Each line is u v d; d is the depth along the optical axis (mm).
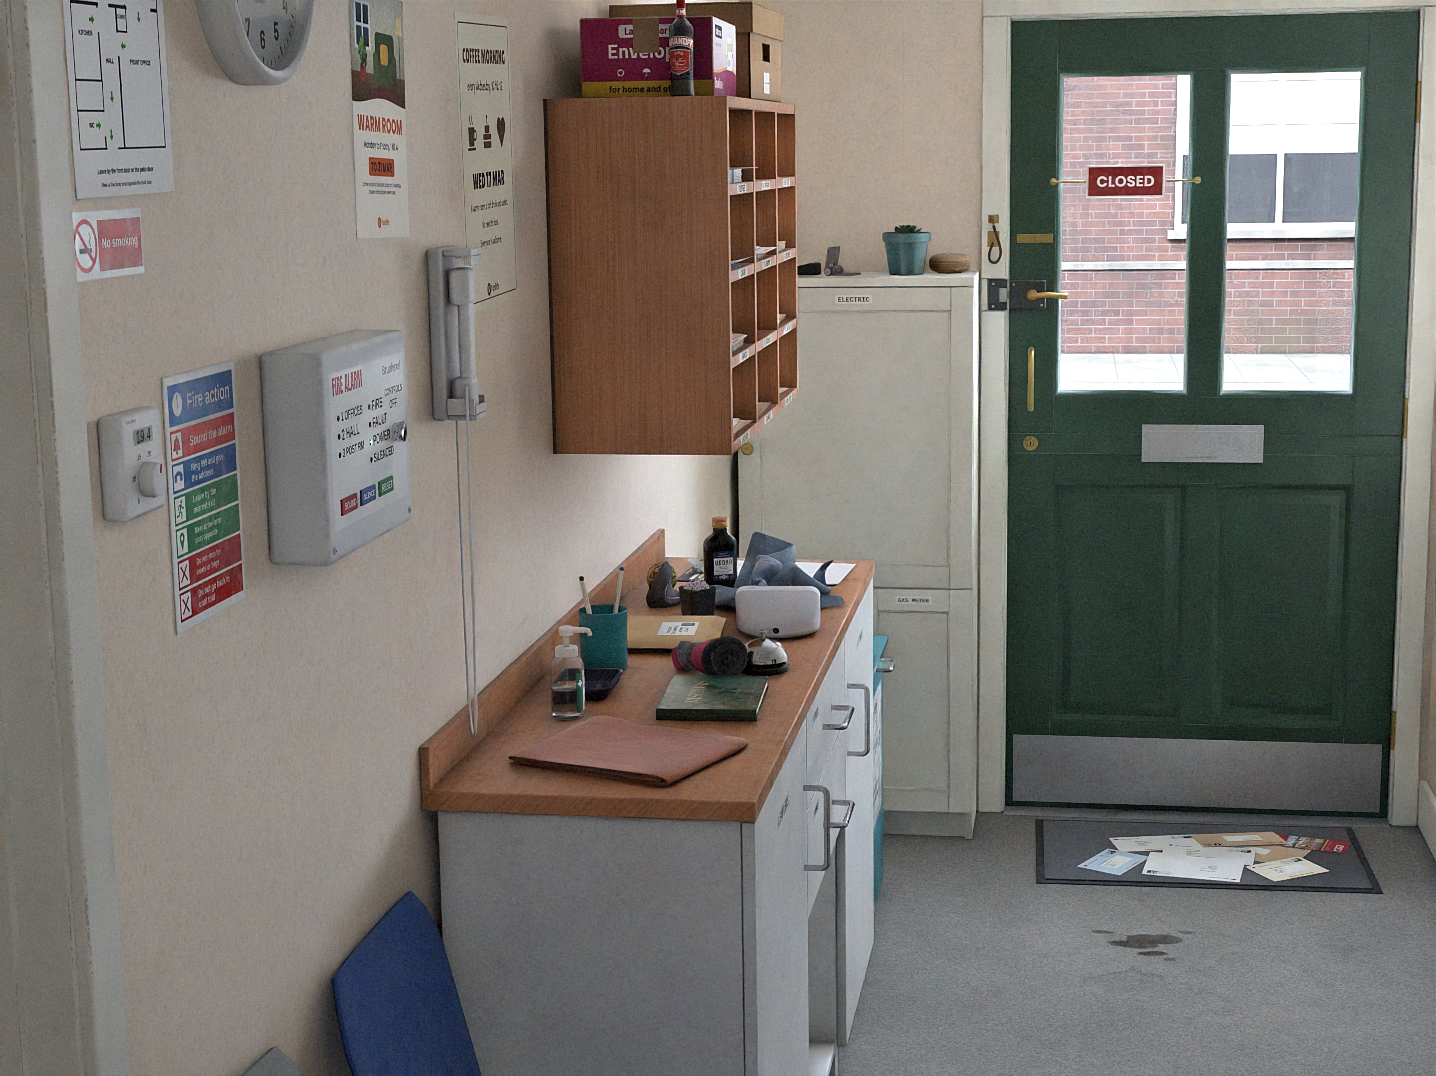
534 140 3471
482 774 2978
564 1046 2951
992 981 4598
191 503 2139
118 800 1990
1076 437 5568
